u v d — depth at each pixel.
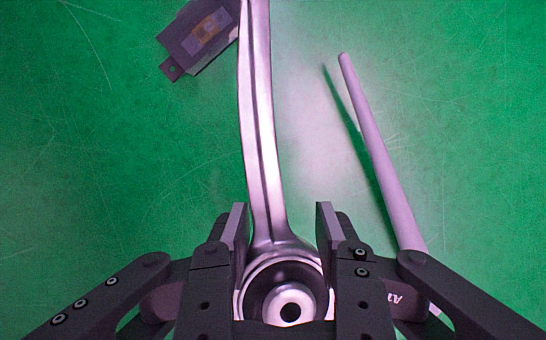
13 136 0.224
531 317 0.287
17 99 0.219
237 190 0.243
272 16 0.218
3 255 0.242
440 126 0.243
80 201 0.237
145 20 0.213
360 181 0.248
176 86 0.224
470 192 0.256
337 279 0.073
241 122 0.125
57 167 0.231
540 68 0.238
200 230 0.248
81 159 0.231
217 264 0.088
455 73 0.235
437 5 0.224
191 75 0.223
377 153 0.210
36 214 0.237
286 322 0.118
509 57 0.235
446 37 0.229
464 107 0.241
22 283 0.248
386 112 0.238
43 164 0.230
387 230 0.259
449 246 0.266
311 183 0.246
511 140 0.249
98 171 0.233
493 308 0.070
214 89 0.226
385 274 0.090
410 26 0.225
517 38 0.232
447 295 0.074
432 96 0.237
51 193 0.235
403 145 0.244
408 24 0.225
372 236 0.259
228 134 0.234
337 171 0.245
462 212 0.260
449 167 0.251
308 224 0.253
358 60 0.228
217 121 0.231
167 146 0.233
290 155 0.240
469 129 0.245
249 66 0.124
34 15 0.208
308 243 0.139
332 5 0.219
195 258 0.091
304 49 0.224
